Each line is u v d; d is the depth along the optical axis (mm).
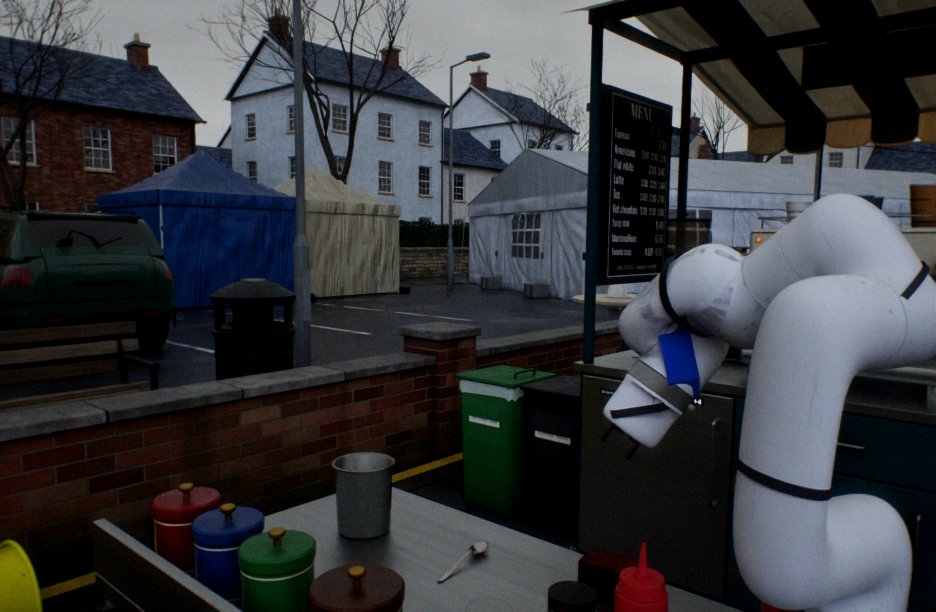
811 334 515
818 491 523
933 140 3234
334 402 3703
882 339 525
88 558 2827
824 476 523
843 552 561
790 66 3009
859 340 512
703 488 2309
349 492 1177
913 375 2046
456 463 4203
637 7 2359
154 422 2985
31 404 3812
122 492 2908
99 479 2834
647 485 2445
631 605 688
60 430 2686
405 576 1060
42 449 2668
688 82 3024
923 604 1916
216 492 1105
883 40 2562
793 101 3359
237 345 4413
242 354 4417
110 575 1023
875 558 575
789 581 546
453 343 4285
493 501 3537
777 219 2523
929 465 1881
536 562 1111
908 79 2962
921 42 2485
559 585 934
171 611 893
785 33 2777
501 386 3425
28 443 2631
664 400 773
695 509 2333
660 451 2402
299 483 3576
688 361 769
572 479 3195
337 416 3726
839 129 3487
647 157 2853
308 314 7482
